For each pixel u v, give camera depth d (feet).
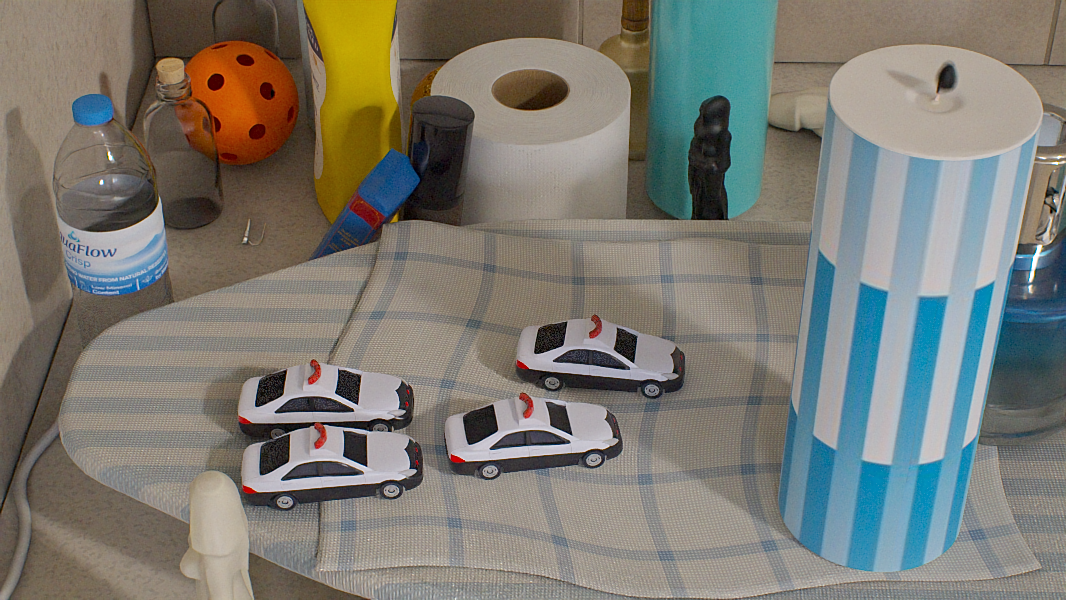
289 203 3.678
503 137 3.260
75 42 3.465
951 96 2.232
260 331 2.950
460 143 3.188
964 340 2.304
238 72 3.625
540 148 3.250
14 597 2.880
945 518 2.513
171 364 2.890
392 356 2.896
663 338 2.929
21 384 3.153
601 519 2.624
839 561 2.544
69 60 3.426
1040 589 2.520
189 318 2.976
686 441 2.746
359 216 3.181
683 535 2.598
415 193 3.246
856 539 2.509
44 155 3.272
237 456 2.729
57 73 3.348
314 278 3.054
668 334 2.936
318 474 2.609
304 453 2.609
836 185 2.234
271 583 2.900
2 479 3.054
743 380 2.851
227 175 3.754
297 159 3.796
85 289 3.017
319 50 3.365
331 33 3.322
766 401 2.813
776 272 3.055
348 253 3.106
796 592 2.518
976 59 2.287
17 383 3.130
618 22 4.009
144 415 2.799
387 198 3.150
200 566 2.395
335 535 2.601
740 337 2.930
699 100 3.412
